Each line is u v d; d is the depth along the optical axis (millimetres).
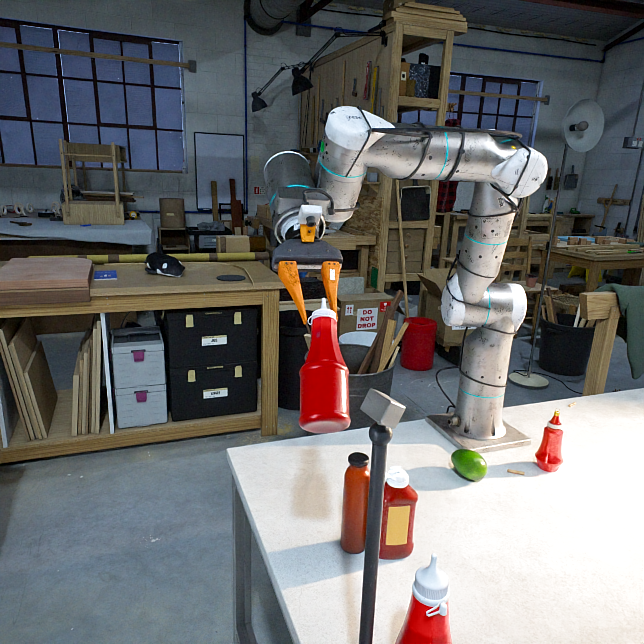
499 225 1245
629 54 7609
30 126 5840
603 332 2444
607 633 894
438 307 4220
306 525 1121
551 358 4131
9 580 1950
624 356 4607
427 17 4436
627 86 7661
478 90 7554
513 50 7425
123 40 5897
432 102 4563
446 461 1388
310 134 6267
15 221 4578
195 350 2808
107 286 2506
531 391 3788
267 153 6699
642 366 2508
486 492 1262
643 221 6959
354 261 4998
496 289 1392
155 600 1877
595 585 995
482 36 7245
